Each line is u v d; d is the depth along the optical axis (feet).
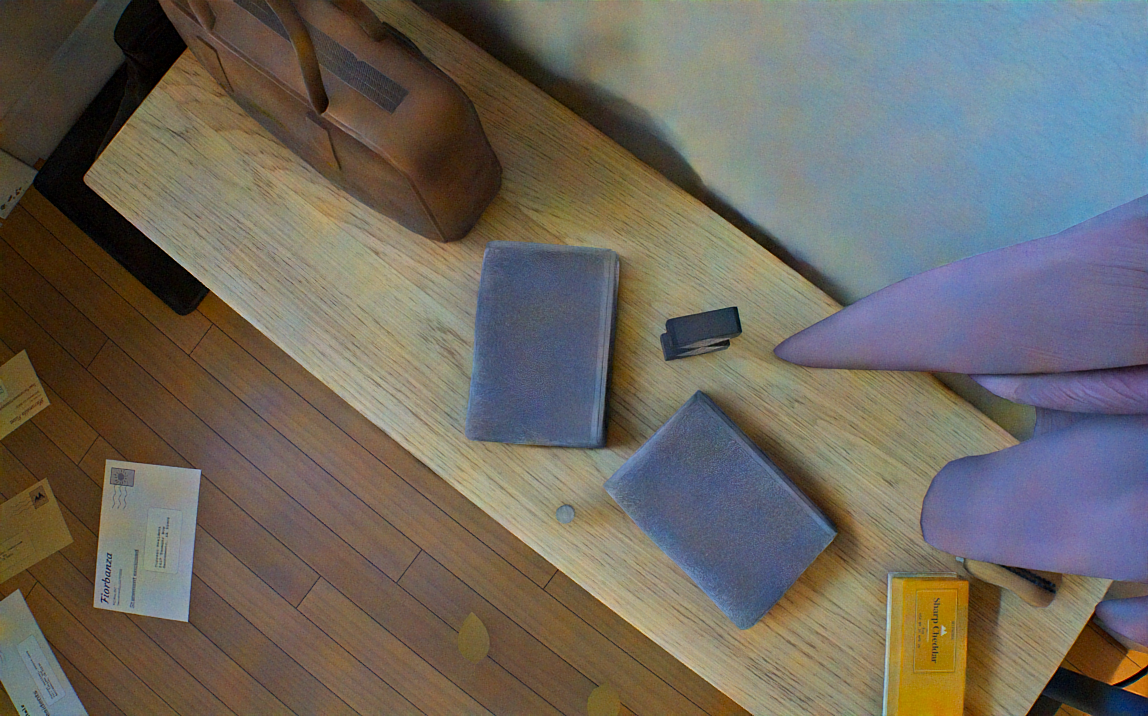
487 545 4.164
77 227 4.462
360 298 2.800
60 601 4.193
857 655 2.593
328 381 2.769
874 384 2.705
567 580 4.129
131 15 4.016
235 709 4.093
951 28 1.444
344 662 4.110
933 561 2.623
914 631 2.469
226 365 4.329
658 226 2.798
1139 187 1.428
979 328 1.259
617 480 2.580
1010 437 2.667
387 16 2.933
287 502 4.225
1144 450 1.389
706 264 2.775
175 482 4.253
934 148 1.801
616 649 4.076
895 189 2.064
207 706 4.099
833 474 2.672
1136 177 1.413
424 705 4.069
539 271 2.659
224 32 2.225
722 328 2.425
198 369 4.331
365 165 2.283
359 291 2.803
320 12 2.223
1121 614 2.145
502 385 2.619
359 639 4.123
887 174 2.030
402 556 4.171
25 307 4.413
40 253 4.451
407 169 2.201
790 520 2.531
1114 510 1.392
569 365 2.621
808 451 2.684
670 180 2.825
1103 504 1.432
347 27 2.216
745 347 2.735
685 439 2.577
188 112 2.913
